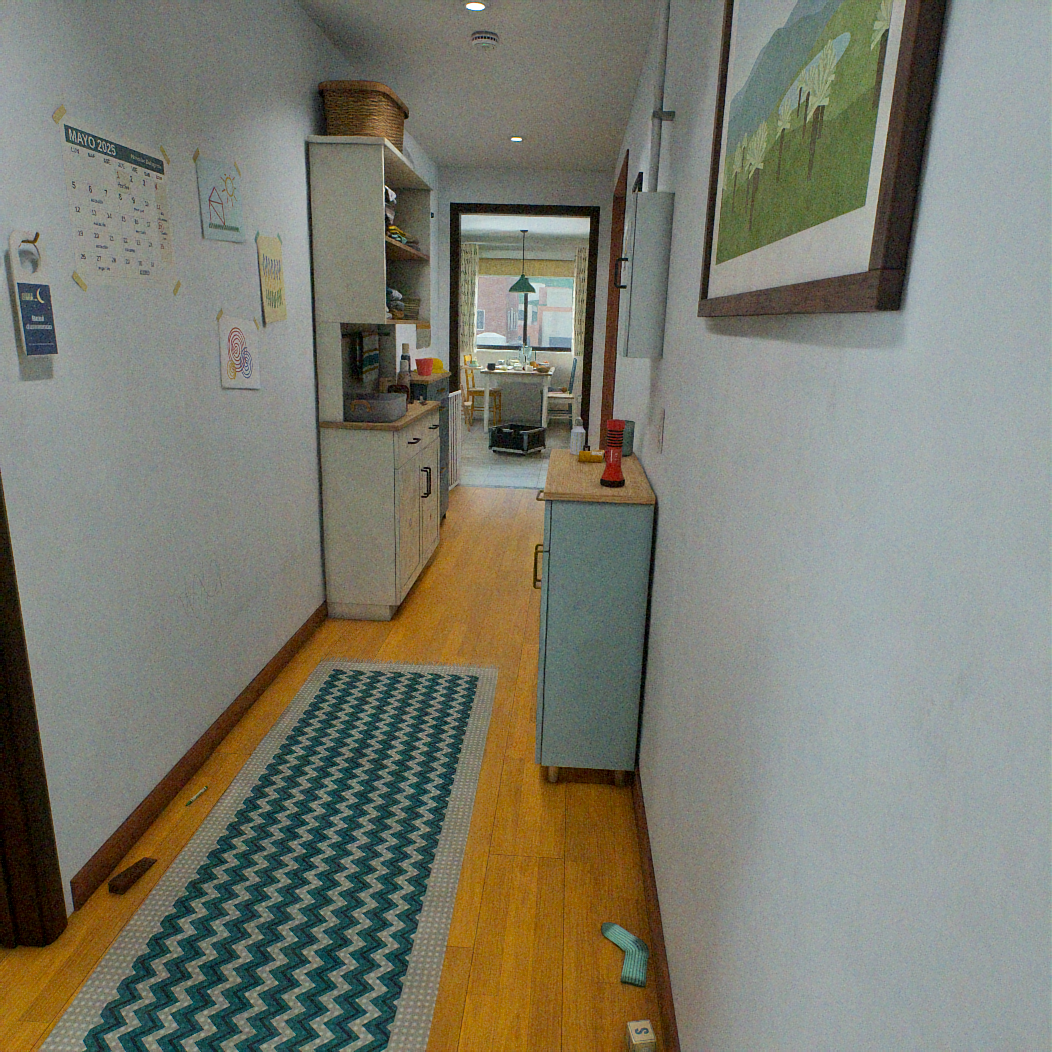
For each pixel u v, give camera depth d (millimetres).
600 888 1812
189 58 2017
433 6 2740
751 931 904
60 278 1552
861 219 636
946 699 476
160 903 1716
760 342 991
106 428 1729
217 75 2175
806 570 762
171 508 2031
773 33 964
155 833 1951
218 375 2266
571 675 2107
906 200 549
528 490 6129
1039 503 392
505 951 1621
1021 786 396
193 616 2180
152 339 1902
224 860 1858
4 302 1403
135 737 1907
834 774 660
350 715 2557
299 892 1763
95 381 1681
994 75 454
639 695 2111
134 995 1483
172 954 1581
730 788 1044
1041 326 397
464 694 2728
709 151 1456
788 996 757
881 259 563
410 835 1972
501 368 9127
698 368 1468
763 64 1011
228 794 2115
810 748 725
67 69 1544
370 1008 1472
